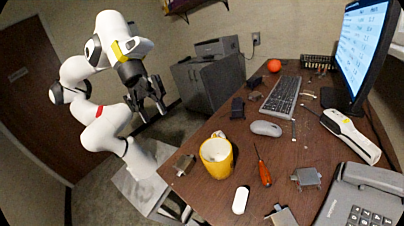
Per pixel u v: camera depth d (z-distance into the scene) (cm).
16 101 58.6
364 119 27.4
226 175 28.9
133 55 26.8
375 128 23.0
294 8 72.3
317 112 38.7
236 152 36.0
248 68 137.1
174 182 32.3
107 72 131.7
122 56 24.3
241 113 46.2
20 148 63.0
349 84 25.4
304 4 65.5
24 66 59.6
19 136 62.9
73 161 113.4
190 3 108.9
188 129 164.2
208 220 22.2
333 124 28.1
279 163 28.9
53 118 91.9
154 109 198.6
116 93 146.8
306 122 36.8
